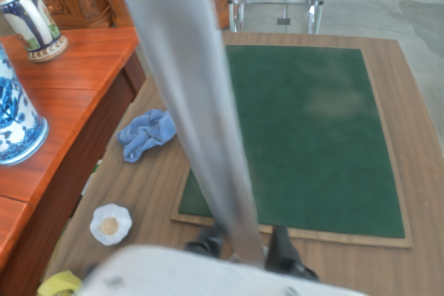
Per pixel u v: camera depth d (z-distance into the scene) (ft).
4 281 1.199
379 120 1.326
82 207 1.228
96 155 1.943
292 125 1.363
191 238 1.090
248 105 1.485
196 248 0.393
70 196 1.700
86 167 1.842
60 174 1.597
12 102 1.176
